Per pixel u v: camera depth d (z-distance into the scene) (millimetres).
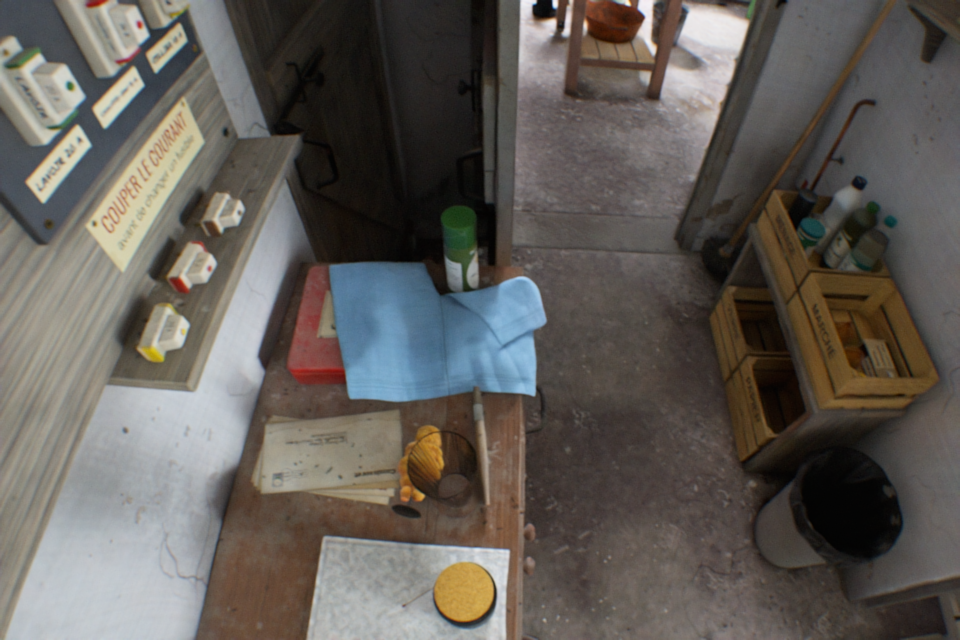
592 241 2089
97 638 380
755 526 1389
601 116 2642
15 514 291
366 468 668
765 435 1375
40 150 295
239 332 675
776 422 1598
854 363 1149
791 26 1252
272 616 558
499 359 749
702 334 1818
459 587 487
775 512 1258
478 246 2074
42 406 321
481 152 828
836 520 1276
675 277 1977
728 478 1501
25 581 312
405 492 618
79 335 359
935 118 1013
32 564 320
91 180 348
